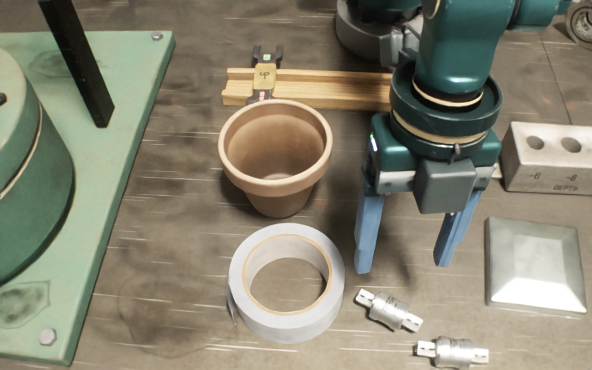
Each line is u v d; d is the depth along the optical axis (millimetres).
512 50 725
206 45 742
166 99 675
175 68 713
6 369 460
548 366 453
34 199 463
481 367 456
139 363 465
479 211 559
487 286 499
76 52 519
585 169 527
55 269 497
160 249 539
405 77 315
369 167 346
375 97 639
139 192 585
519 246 507
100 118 596
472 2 238
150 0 820
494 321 482
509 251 506
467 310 490
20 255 471
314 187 584
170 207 571
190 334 482
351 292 506
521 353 462
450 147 294
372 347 471
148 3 814
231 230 552
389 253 531
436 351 446
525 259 498
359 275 517
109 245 543
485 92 305
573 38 736
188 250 538
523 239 512
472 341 471
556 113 648
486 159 320
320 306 451
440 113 288
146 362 466
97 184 560
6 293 480
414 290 505
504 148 582
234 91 651
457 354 438
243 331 484
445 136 290
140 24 780
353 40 703
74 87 659
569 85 680
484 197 570
